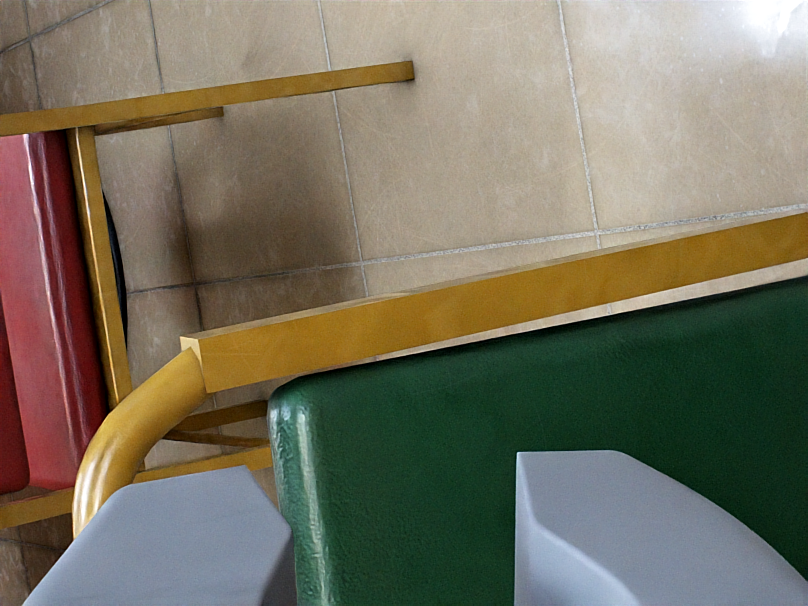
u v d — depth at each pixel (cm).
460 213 201.3
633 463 19.4
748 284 165.8
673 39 168.7
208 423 238.7
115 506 18.7
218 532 17.7
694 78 167.2
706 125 167.0
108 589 16.4
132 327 276.1
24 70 295.5
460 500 74.1
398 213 211.4
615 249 79.8
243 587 16.2
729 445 80.6
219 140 244.0
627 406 77.9
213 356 70.2
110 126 225.1
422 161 205.7
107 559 17.2
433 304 74.6
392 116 209.1
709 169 167.6
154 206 263.3
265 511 18.2
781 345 81.8
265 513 18.1
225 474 19.5
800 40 155.4
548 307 77.2
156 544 17.5
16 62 297.9
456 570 74.1
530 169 189.7
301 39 222.7
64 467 191.0
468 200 199.6
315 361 72.2
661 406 78.7
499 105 192.3
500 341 76.1
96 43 271.1
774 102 159.3
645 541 17.0
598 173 180.9
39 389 193.2
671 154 171.6
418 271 209.9
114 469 68.3
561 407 76.3
